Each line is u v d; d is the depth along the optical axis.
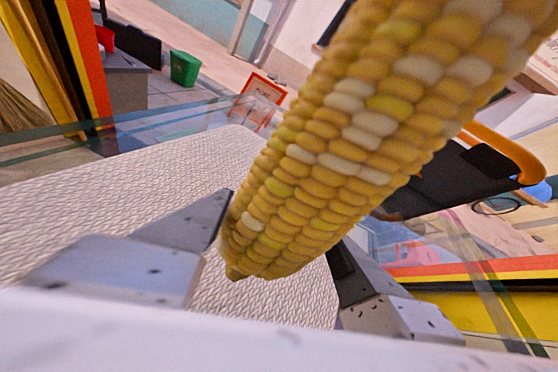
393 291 0.054
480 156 0.401
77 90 0.906
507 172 0.370
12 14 0.604
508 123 3.461
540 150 3.584
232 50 3.858
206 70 2.723
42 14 0.626
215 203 0.060
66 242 0.091
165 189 0.134
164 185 0.136
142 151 0.148
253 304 0.108
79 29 0.754
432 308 0.051
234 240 0.061
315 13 3.296
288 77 4.202
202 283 0.104
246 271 0.062
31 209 0.093
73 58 0.770
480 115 3.518
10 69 0.686
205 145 0.187
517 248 3.502
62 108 0.929
